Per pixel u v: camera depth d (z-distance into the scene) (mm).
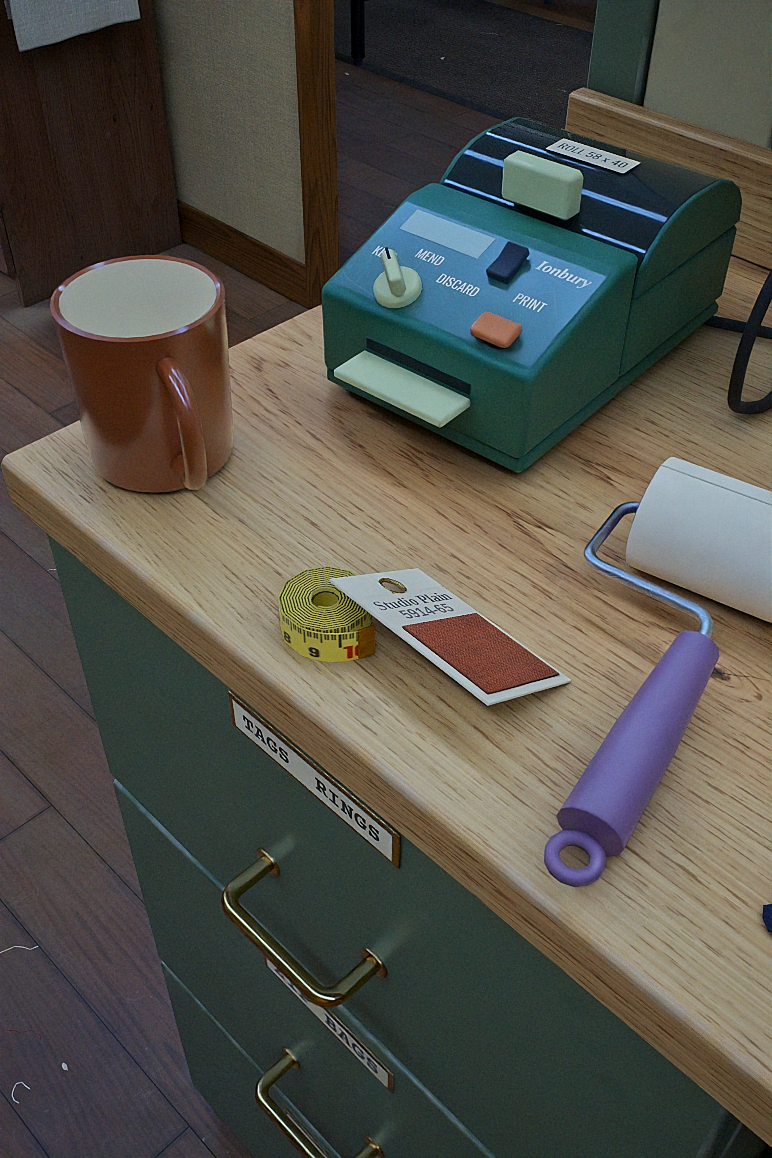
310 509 564
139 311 579
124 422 537
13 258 2385
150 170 2519
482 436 573
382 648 494
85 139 2366
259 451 598
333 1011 683
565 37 3761
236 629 502
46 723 1618
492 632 492
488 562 536
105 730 741
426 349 566
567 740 458
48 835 1480
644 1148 468
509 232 584
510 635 501
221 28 2227
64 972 1341
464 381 560
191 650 528
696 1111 421
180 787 684
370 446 602
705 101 743
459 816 431
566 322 544
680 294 625
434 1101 635
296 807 563
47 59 2220
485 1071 553
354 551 541
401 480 581
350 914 582
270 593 519
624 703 472
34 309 2462
